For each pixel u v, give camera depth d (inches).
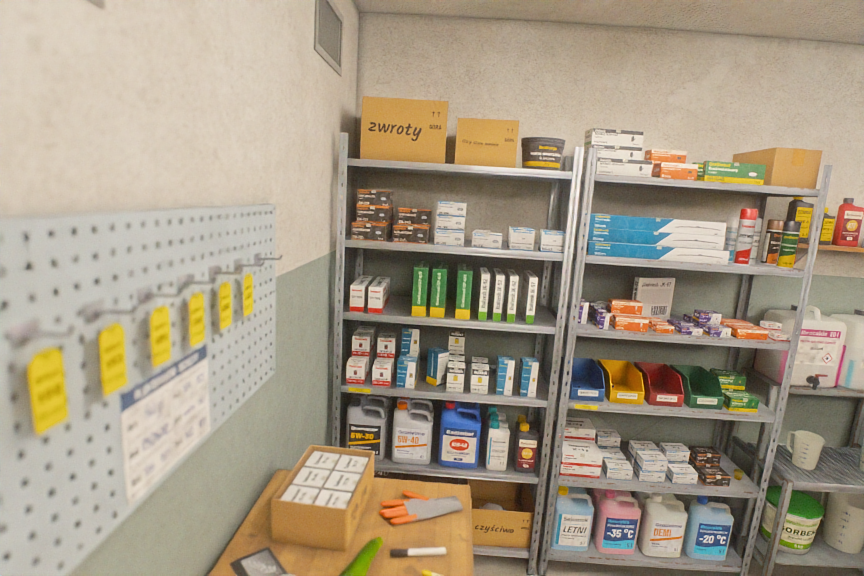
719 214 96.34
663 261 81.04
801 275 80.32
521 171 79.52
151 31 31.93
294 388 68.94
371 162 80.38
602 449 96.16
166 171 34.98
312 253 73.35
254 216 49.12
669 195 96.16
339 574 43.16
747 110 92.60
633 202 96.74
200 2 37.55
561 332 83.81
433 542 50.39
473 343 103.46
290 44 57.76
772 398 91.15
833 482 84.95
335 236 86.81
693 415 85.56
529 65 93.09
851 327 90.52
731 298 99.20
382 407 95.43
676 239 83.61
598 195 96.82
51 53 24.12
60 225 24.63
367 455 58.64
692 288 99.22
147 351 32.82
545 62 92.86
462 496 58.59
